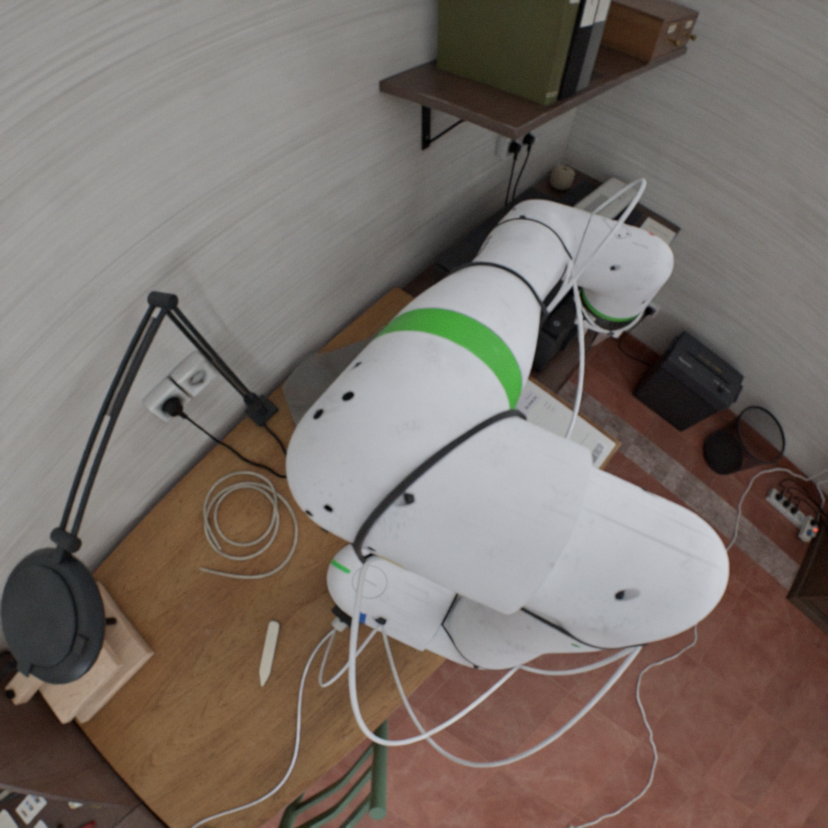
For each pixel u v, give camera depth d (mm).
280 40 396
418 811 1150
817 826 919
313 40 427
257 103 452
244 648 736
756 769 1106
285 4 357
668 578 201
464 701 1319
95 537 770
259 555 808
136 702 678
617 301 520
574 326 964
